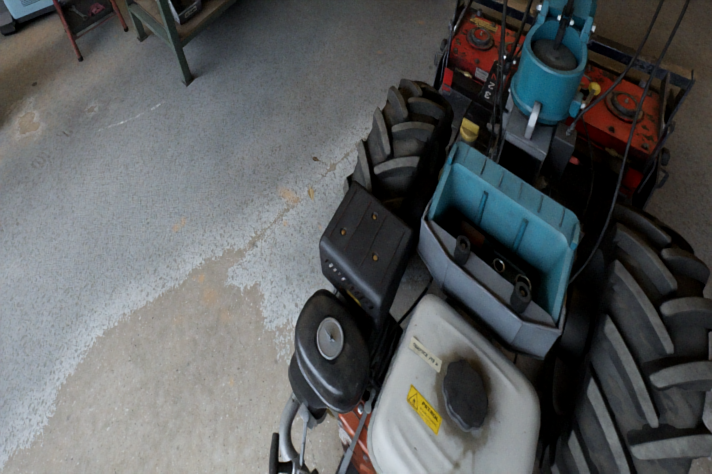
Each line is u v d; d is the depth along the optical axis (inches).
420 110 42.77
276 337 47.78
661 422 25.97
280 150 66.12
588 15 35.19
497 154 42.45
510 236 32.48
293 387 32.33
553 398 36.84
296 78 77.20
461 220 34.44
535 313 27.12
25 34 96.18
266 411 43.12
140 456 41.60
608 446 27.16
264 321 49.07
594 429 27.86
